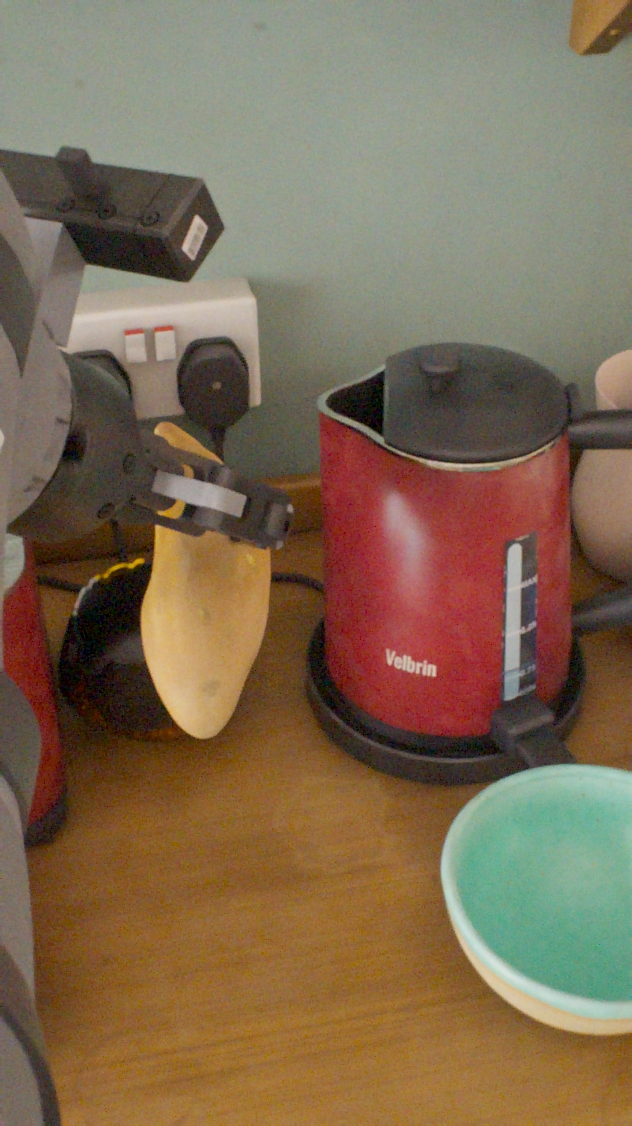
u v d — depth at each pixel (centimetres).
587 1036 70.9
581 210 95.7
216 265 92.9
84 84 83.7
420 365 75.5
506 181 93.2
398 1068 69.6
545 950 73.7
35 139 85.2
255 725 88.3
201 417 93.3
